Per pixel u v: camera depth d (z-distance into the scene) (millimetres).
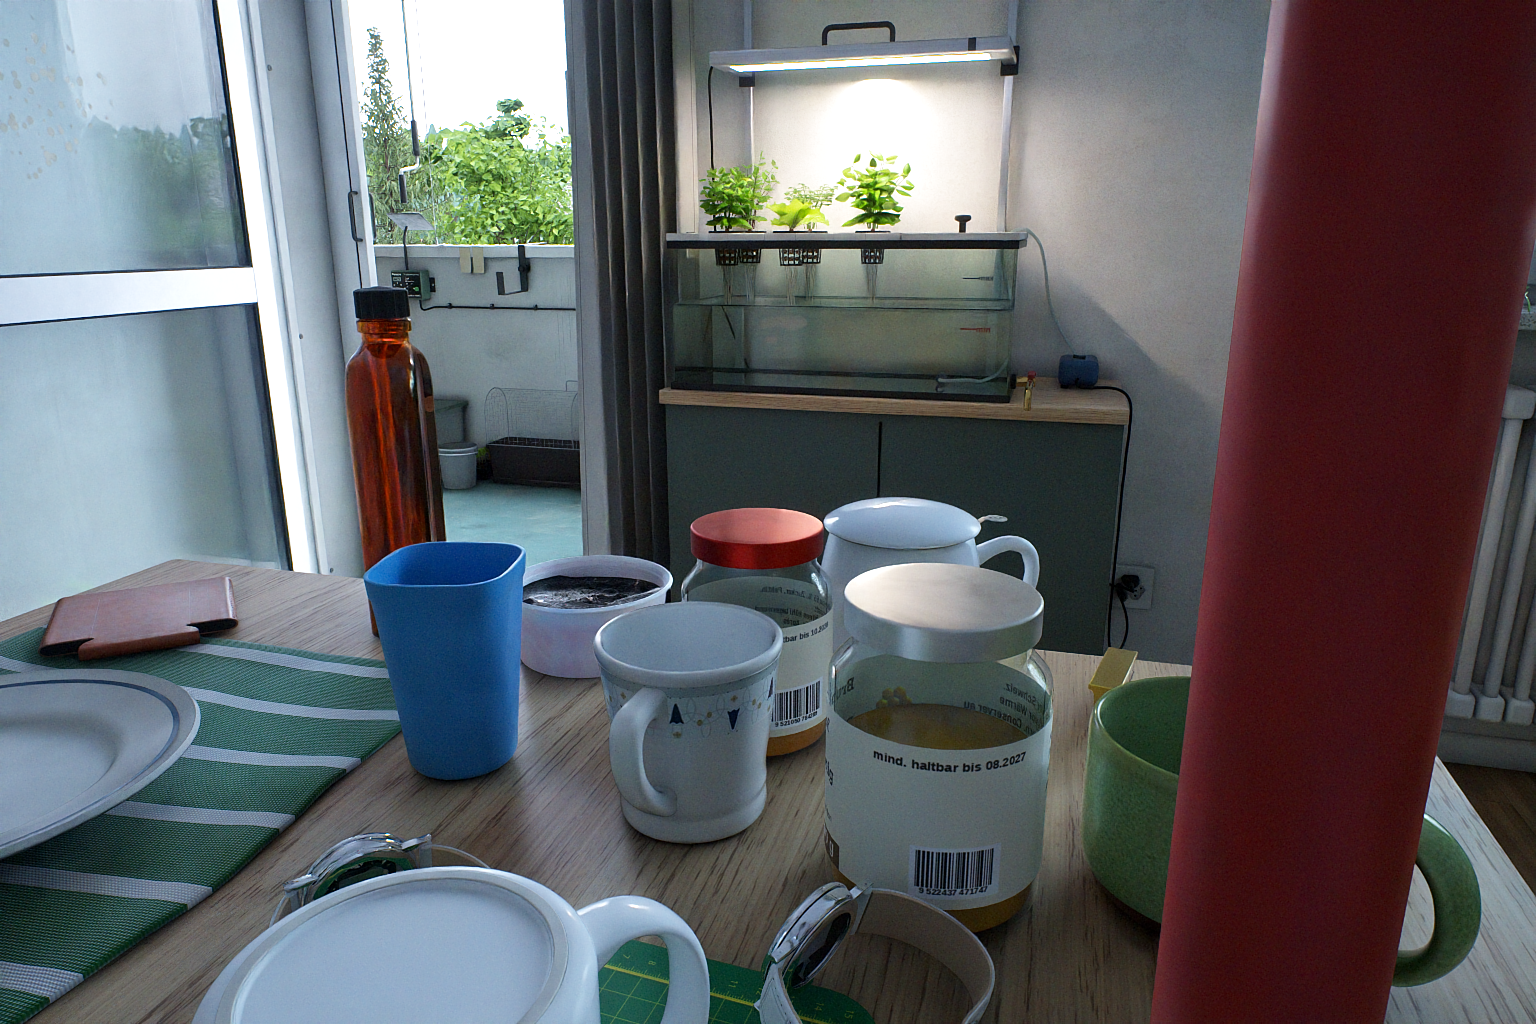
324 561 2754
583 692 561
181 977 346
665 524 2164
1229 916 95
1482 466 81
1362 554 82
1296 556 84
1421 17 72
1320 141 77
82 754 479
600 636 426
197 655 605
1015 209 1940
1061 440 1682
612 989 336
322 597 709
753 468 1849
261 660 597
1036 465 1704
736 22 1995
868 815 355
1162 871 346
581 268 2066
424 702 451
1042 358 1996
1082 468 1684
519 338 4192
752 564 459
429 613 436
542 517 3670
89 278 1991
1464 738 1948
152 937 366
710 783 411
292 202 2586
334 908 232
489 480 4220
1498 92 72
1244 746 91
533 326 4160
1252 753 90
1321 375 80
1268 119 83
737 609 457
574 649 570
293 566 2588
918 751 339
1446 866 304
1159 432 1970
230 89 2287
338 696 552
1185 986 101
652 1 1828
